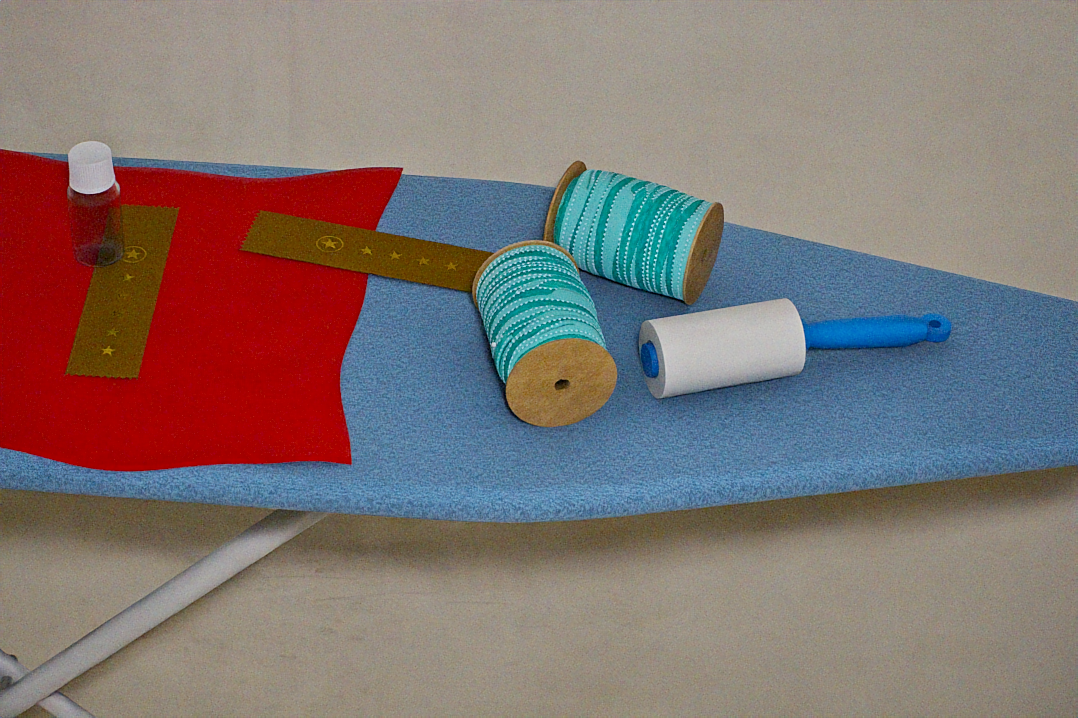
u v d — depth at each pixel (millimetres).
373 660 2447
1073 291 2136
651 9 1980
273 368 1815
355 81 2033
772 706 2467
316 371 1815
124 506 2334
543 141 2063
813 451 1782
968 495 2285
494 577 2371
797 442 1789
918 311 1905
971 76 2006
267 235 1925
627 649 2424
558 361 1751
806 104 2030
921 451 1789
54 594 2410
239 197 1964
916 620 2386
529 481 1745
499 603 2392
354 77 2030
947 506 2294
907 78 2010
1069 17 1967
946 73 2005
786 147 2057
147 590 2401
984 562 2336
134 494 1739
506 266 1807
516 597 2386
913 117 2033
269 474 1736
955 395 1835
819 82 2016
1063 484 2273
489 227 1953
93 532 2356
